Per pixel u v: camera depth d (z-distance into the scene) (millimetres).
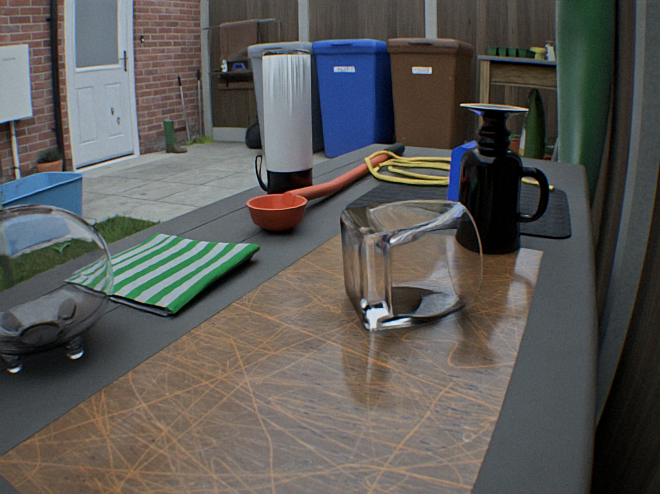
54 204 2445
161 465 228
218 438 251
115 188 3466
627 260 616
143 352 333
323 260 493
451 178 631
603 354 671
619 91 1074
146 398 281
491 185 481
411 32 4250
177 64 5055
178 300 392
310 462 235
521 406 270
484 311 384
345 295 418
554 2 3556
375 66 3759
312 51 3902
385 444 246
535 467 221
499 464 226
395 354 330
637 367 533
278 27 4789
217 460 234
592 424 249
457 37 4068
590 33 1102
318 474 226
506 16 3806
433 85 3582
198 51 5303
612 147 1209
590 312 375
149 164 4341
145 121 4815
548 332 349
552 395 276
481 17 3908
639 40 555
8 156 3451
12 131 3388
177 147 4851
